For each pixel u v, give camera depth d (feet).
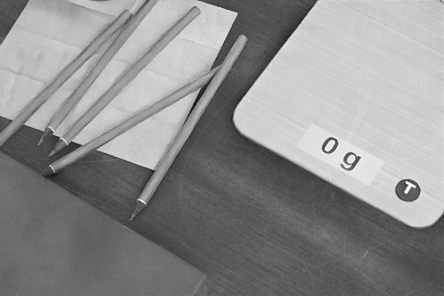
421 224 2.332
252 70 2.627
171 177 2.448
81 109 2.543
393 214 2.344
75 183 2.431
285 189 2.440
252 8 2.739
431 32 2.639
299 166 2.413
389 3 2.687
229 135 2.518
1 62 2.614
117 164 2.463
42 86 2.577
